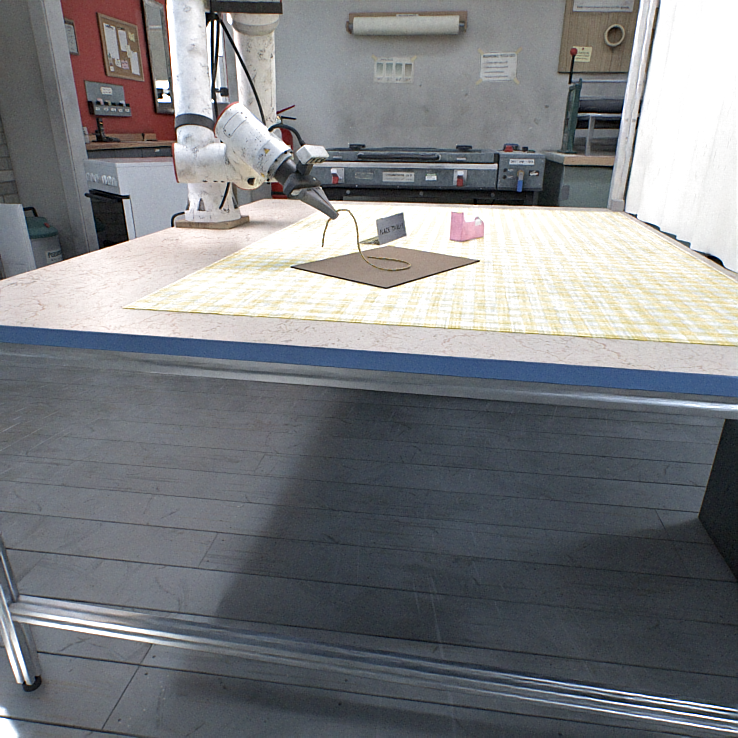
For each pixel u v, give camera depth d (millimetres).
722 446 1491
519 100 3197
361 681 1121
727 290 962
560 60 3082
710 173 1242
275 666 1151
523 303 880
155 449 1928
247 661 1162
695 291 954
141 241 1349
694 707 850
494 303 878
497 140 3290
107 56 4657
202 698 1085
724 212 1203
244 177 1207
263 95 1382
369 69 3238
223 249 1266
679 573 1403
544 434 2043
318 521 1579
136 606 1293
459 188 2688
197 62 1174
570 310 847
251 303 869
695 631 1239
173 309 837
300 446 1953
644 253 1253
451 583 1366
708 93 1305
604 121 2794
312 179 1141
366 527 1557
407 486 1738
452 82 3207
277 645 938
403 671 899
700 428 2093
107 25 4632
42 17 3348
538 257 1204
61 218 3831
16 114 3604
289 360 713
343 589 1345
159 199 2845
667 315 827
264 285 970
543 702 873
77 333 752
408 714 1059
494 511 1627
